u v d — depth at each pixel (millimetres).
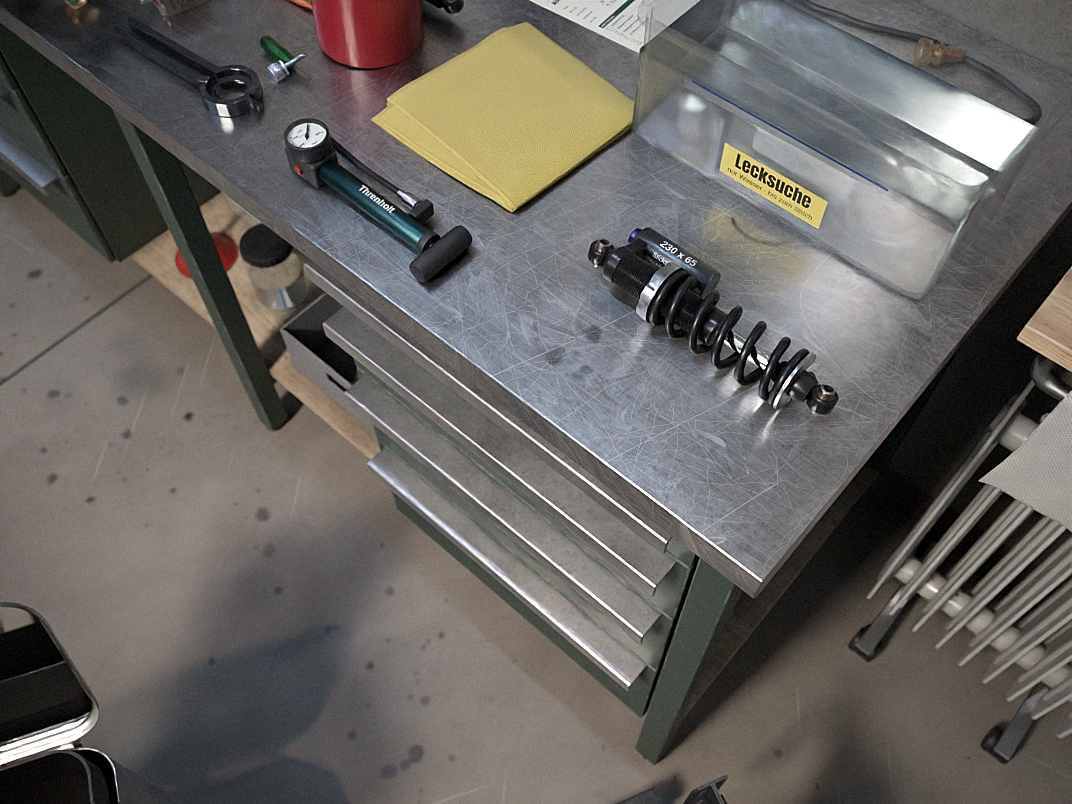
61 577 1704
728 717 1572
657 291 825
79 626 1658
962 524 1304
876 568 1703
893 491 1732
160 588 1692
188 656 1630
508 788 1518
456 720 1572
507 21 1082
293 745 1554
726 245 912
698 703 1584
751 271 895
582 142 968
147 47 1044
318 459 1823
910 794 1510
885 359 844
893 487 1724
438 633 1648
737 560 748
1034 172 958
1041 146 976
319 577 1701
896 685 1597
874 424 810
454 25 1079
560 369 841
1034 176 955
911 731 1559
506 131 978
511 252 909
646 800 1437
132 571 1709
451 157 962
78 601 1681
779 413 816
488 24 1080
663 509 774
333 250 912
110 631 1653
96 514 1767
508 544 1279
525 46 1045
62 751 1073
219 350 1954
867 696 1588
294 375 1717
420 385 1049
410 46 1045
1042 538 1214
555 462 893
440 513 1327
